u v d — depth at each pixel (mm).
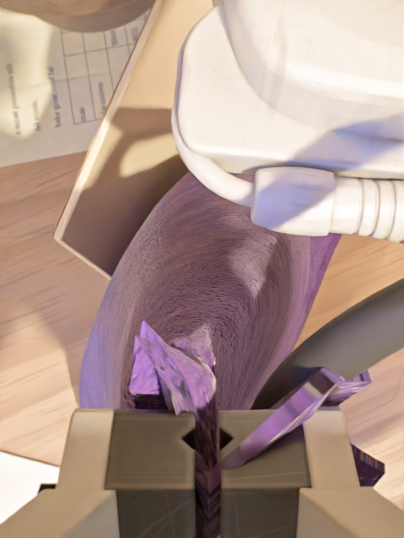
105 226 264
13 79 359
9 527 86
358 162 153
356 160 153
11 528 86
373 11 147
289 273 200
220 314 136
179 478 94
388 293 100
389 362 347
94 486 92
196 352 115
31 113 357
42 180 354
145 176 282
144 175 281
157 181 295
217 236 191
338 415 104
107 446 99
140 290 180
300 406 101
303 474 94
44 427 341
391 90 144
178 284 159
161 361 109
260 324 160
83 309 348
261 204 149
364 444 343
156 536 95
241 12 149
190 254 181
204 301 144
